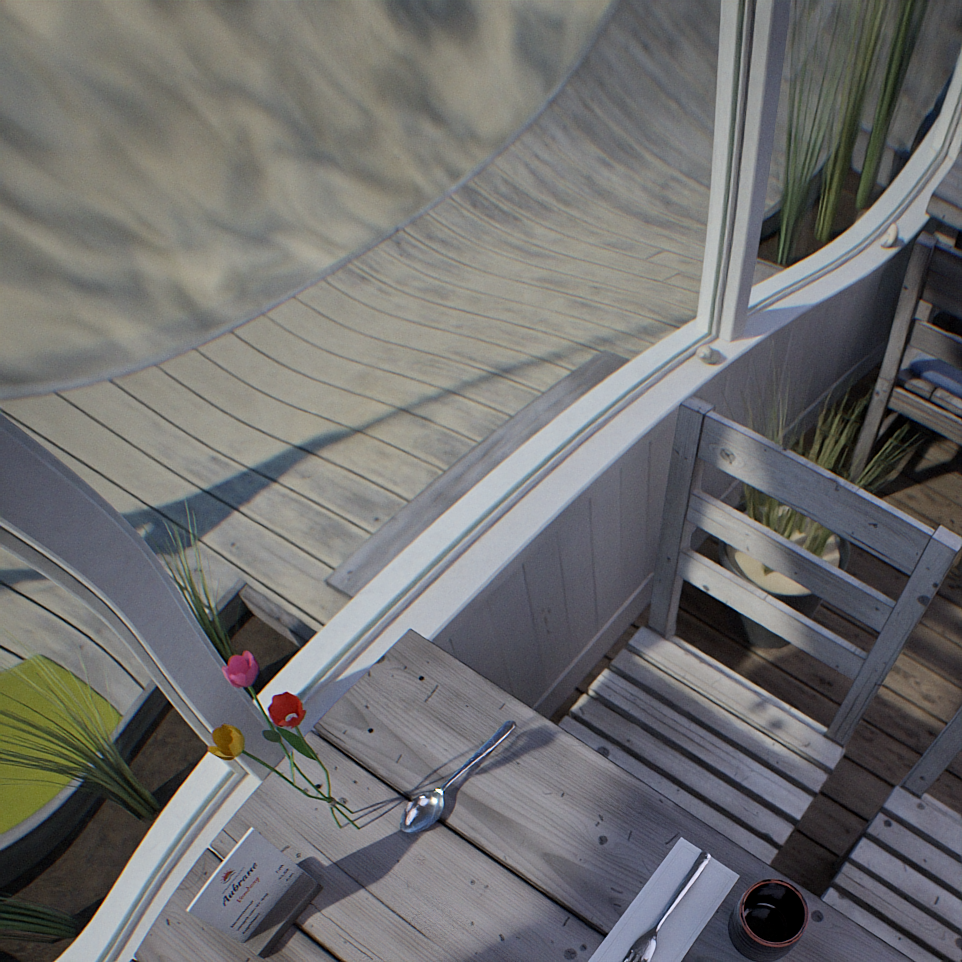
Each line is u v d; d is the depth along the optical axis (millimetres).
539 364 2218
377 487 1989
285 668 1112
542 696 1692
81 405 2039
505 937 831
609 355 2211
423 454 2043
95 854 1176
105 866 1171
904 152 2147
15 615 1768
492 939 829
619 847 877
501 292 2401
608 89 2918
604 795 899
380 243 2478
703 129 2928
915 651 1935
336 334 2275
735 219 1161
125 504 1935
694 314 2383
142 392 2091
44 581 1814
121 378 2097
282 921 795
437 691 928
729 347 1456
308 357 2222
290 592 1847
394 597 1155
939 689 1899
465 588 1187
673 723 1281
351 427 2082
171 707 1290
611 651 1858
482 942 827
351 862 846
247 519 1932
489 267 2473
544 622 1499
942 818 1262
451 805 878
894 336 1503
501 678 1478
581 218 2650
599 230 2626
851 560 2022
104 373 2094
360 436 2064
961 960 1177
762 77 1032
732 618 1848
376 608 1161
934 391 1681
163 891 976
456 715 919
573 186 2724
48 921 1063
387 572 1187
